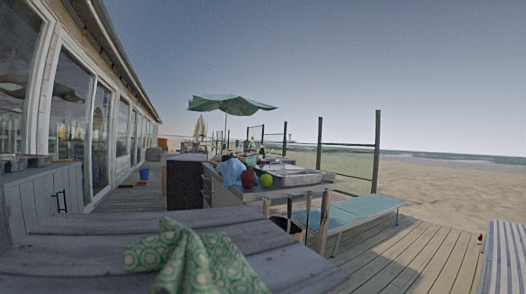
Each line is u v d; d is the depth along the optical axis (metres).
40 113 0.970
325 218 1.066
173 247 0.311
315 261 0.362
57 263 0.215
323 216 1.072
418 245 1.681
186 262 0.262
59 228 0.321
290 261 0.362
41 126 0.997
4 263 0.148
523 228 0.987
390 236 1.968
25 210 0.464
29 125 0.877
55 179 0.721
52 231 0.298
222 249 0.384
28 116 0.866
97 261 0.262
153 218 0.505
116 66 2.636
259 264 0.347
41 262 0.199
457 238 1.674
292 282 0.295
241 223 0.549
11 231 0.364
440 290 0.970
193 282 0.220
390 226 2.255
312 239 1.994
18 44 1.794
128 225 0.432
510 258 0.693
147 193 3.175
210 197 1.431
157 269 0.282
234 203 1.487
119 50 1.836
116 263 0.274
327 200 0.989
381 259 1.518
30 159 0.631
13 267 0.153
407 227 2.172
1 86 2.719
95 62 1.877
